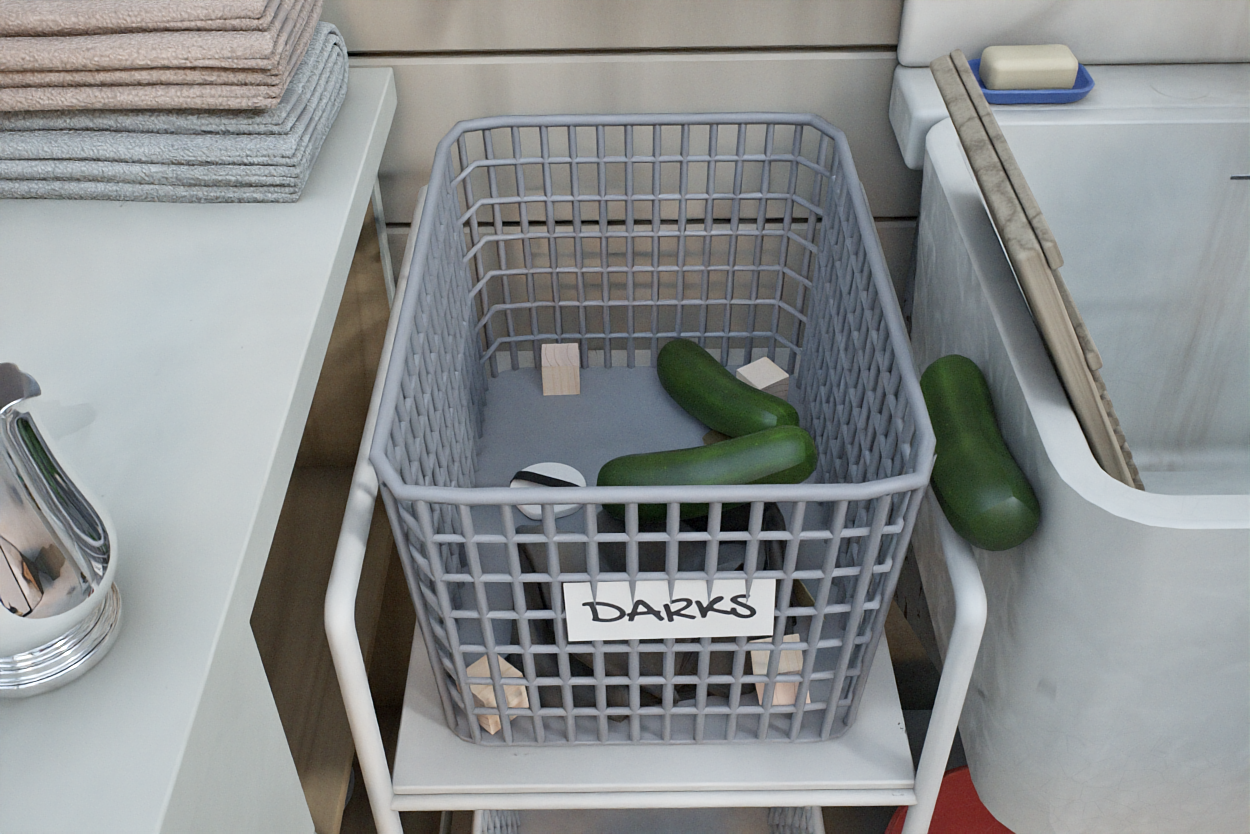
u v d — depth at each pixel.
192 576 0.543
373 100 0.886
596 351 1.070
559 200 0.948
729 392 0.943
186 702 0.492
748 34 0.941
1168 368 0.998
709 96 0.973
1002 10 0.906
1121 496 0.588
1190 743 0.709
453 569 0.822
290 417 0.633
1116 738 0.705
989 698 0.770
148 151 0.764
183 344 0.670
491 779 0.751
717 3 0.925
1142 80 0.919
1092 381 0.623
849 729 0.775
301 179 0.784
